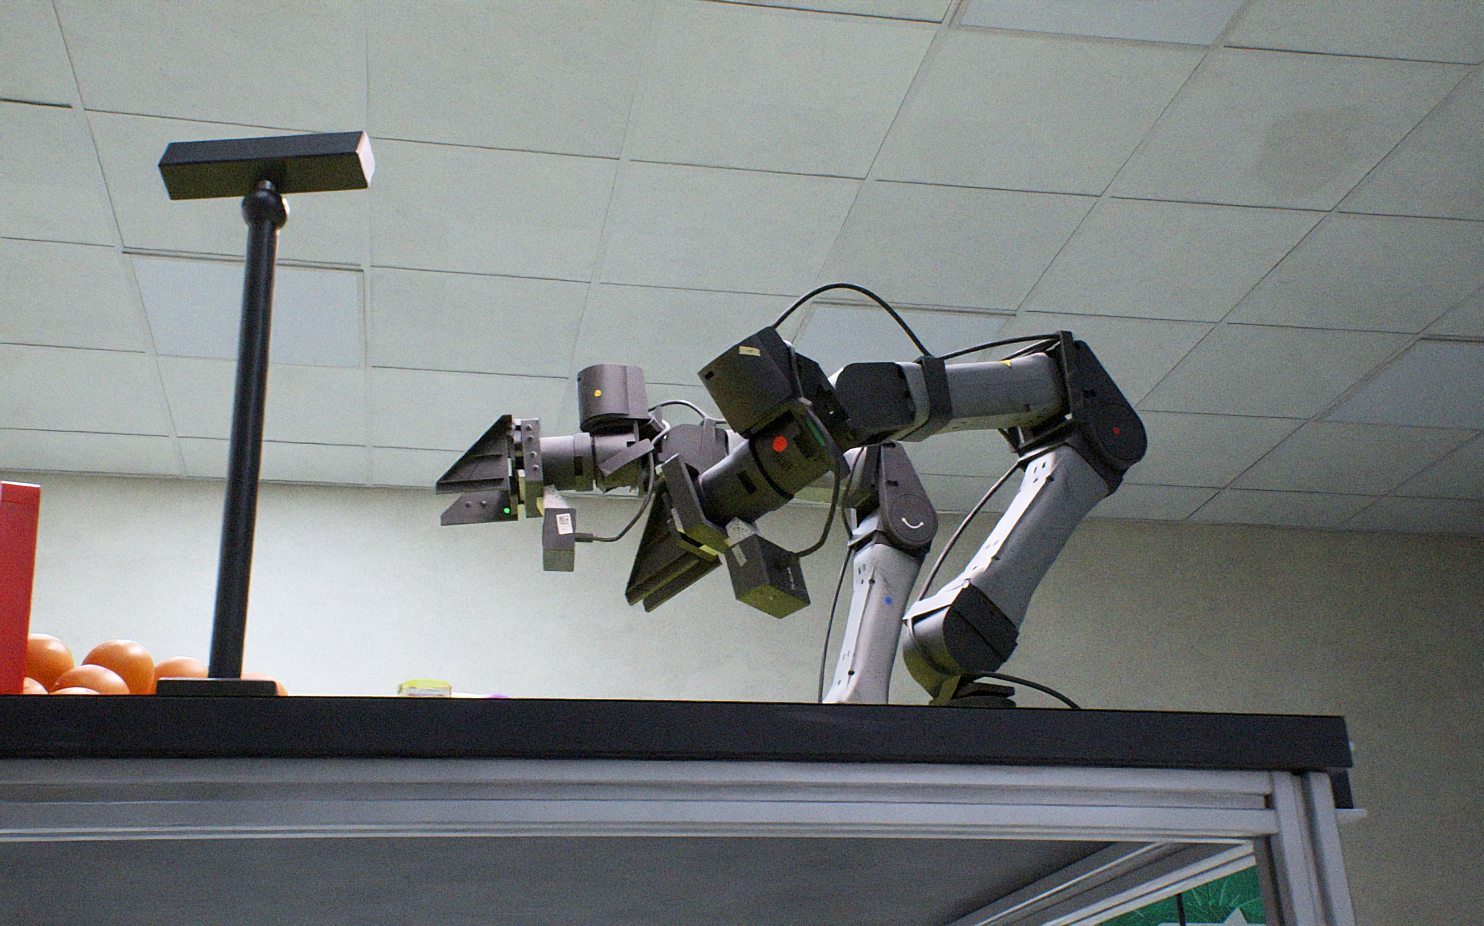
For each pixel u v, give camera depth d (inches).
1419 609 255.81
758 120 153.95
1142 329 194.85
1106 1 139.41
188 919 55.54
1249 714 38.87
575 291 182.68
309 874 48.69
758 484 53.13
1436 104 155.72
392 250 173.79
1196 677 244.87
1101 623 245.31
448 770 35.75
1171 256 179.32
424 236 171.33
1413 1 142.01
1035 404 58.52
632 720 36.39
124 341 191.27
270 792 35.32
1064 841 47.05
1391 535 259.78
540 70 146.36
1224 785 38.48
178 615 221.12
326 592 225.79
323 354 194.20
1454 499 247.38
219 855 45.42
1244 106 154.59
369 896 52.75
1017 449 60.29
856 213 168.91
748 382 52.70
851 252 176.39
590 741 36.07
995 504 245.18
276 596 224.37
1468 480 241.16
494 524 233.72
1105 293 186.45
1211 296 187.88
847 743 36.98
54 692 44.50
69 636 217.67
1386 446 228.89
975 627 53.41
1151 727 38.30
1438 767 246.59
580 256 175.66
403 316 187.09
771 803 36.61
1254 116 156.12
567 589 232.14
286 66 145.24
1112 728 38.13
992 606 54.19
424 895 52.97
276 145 41.44
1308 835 38.71
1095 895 48.56
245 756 35.26
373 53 143.78
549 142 156.37
